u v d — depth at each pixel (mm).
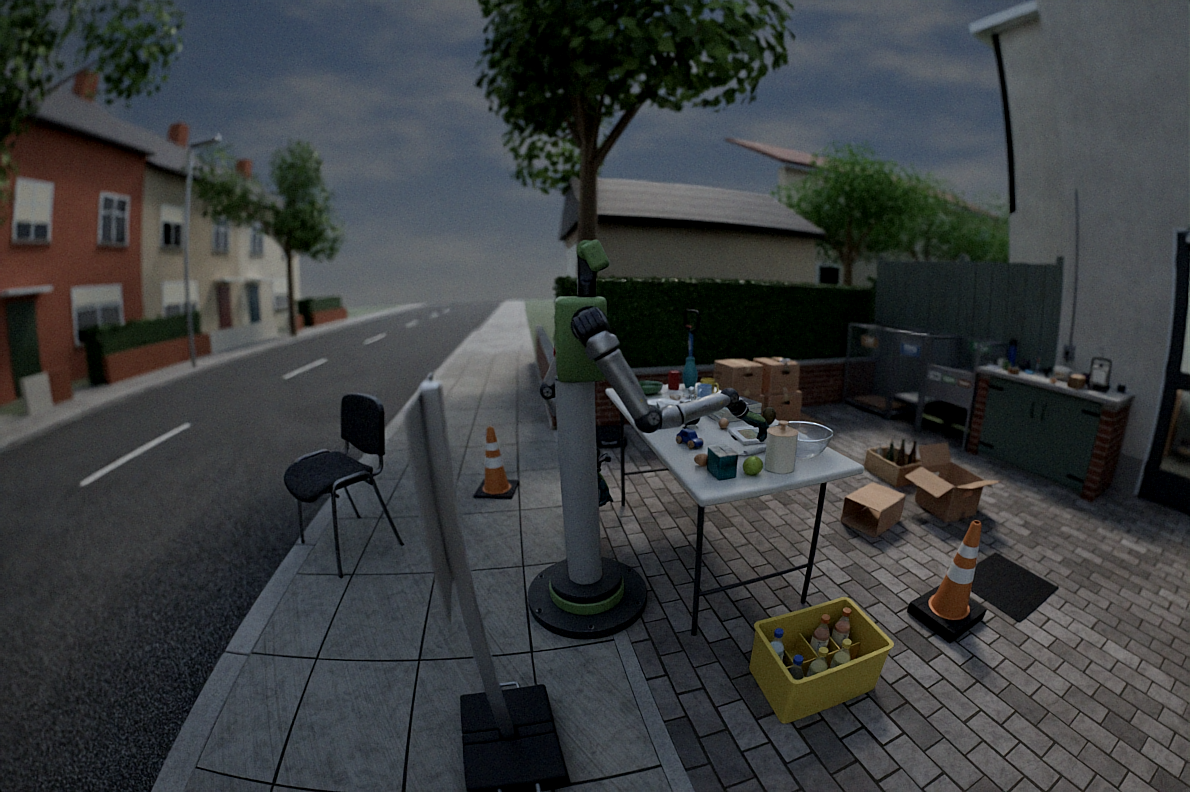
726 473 1440
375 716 1007
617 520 2533
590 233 5020
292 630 1264
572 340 1462
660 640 1573
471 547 2137
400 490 2681
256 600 1351
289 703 922
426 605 1633
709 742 1088
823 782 896
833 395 5147
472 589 887
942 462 2641
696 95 4597
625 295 4267
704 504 1317
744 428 1933
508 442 3745
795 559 2119
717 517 2581
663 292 4386
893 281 4918
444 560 809
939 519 2384
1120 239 2272
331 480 1729
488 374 6569
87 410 3113
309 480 1743
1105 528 1901
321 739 840
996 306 3580
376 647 1321
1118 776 524
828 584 1892
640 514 2612
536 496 2783
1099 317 2546
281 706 895
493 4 3520
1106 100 2077
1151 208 1956
